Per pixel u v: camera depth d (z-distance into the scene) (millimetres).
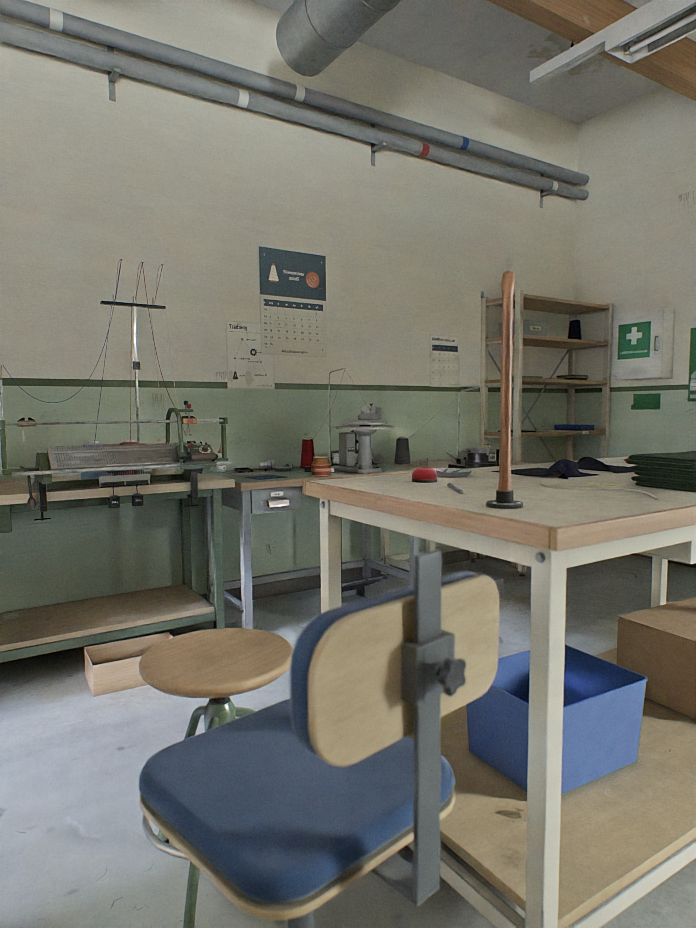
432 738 771
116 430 3063
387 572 3663
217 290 3291
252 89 3318
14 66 2726
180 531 3273
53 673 2549
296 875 743
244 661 1322
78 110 2874
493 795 1448
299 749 1009
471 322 4278
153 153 3067
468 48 3724
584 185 4708
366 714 710
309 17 2617
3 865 1470
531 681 1042
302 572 3606
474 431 4364
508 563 4311
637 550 1135
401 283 3935
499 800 1429
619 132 4450
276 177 3427
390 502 1297
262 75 3235
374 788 904
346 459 3330
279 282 3475
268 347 3466
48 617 2724
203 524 3339
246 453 3444
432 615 756
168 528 3237
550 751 1028
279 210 3451
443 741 1684
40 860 1486
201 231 3223
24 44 2671
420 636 743
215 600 2856
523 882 1181
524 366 4592
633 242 4406
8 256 2764
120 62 2859
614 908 1176
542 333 4259
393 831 842
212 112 3211
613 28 2941
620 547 1106
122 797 1726
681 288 4140
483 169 4116
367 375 3844
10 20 2706
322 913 1324
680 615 2003
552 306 4409
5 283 2765
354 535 3874
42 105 2794
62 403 2923
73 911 1334
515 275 4476
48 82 2801
